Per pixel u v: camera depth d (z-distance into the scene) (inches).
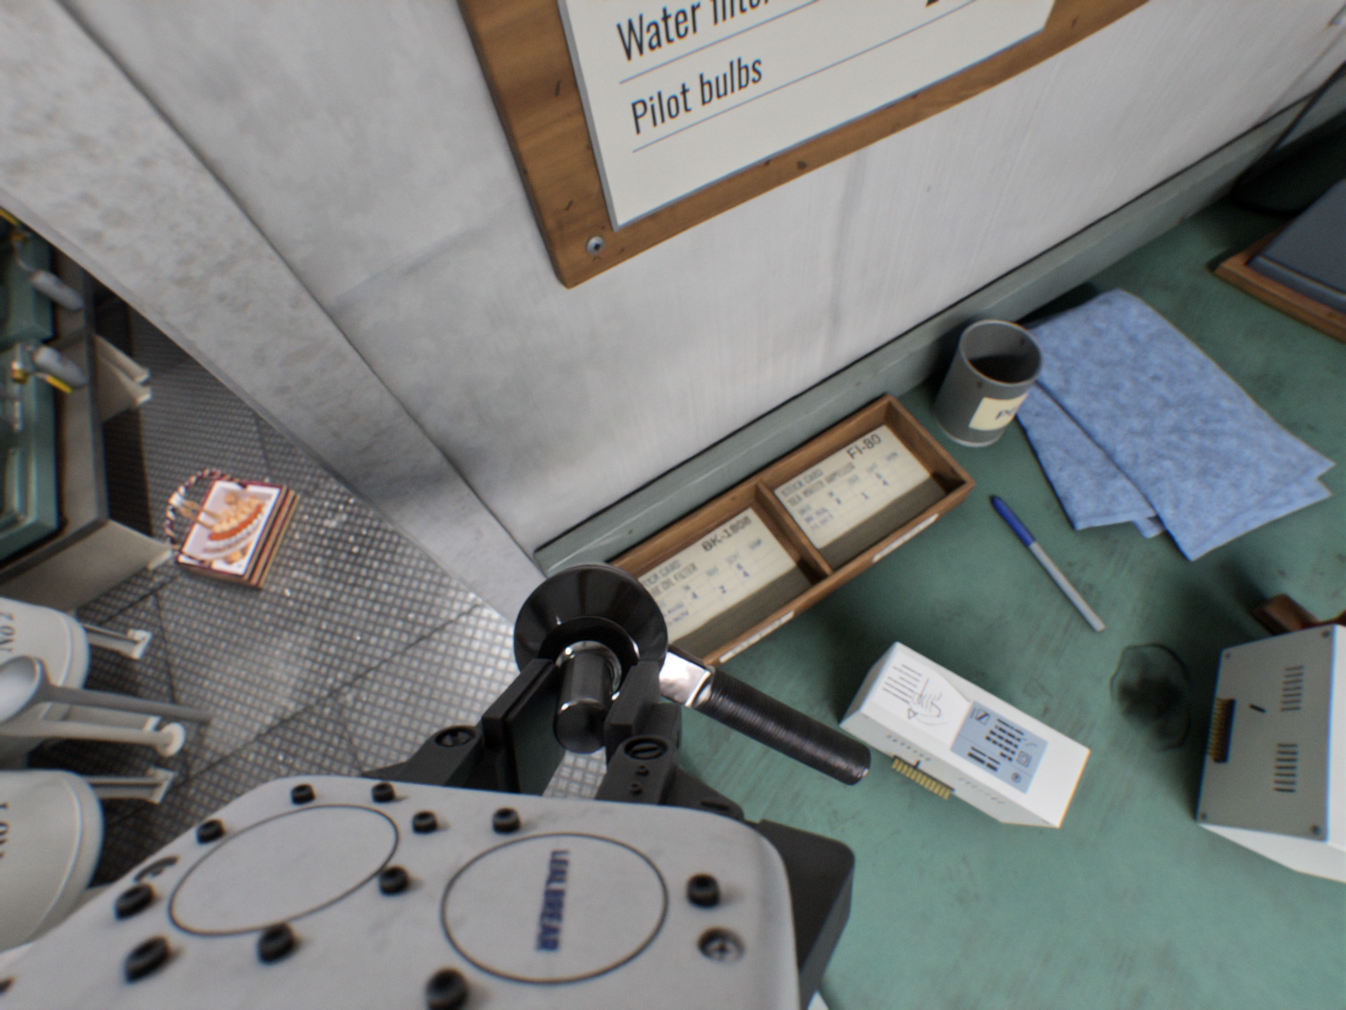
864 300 18.30
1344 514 18.52
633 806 3.78
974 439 21.31
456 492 14.96
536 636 7.69
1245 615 17.65
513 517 17.72
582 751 5.78
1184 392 19.88
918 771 16.85
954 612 19.30
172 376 85.69
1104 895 15.22
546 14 7.35
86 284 81.15
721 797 4.58
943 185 15.64
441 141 8.58
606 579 7.93
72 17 5.66
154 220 7.11
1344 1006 13.85
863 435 22.35
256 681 61.60
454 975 2.23
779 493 21.80
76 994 2.34
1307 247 21.04
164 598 68.16
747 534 21.32
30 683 44.94
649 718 5.99
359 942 2.48
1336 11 19.45
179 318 8.18
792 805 17.64
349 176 8.27
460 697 57.75
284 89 7.02
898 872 16.35
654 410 17.24
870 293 18.16
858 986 15.26
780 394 20.23
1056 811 13.35
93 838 46.31
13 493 58.43
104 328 94.52
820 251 15.35
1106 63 15.00
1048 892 15.46
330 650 61.89
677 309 14.42
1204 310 22.71
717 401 18.56
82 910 2.89
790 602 18.95
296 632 63.41
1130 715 17.01
